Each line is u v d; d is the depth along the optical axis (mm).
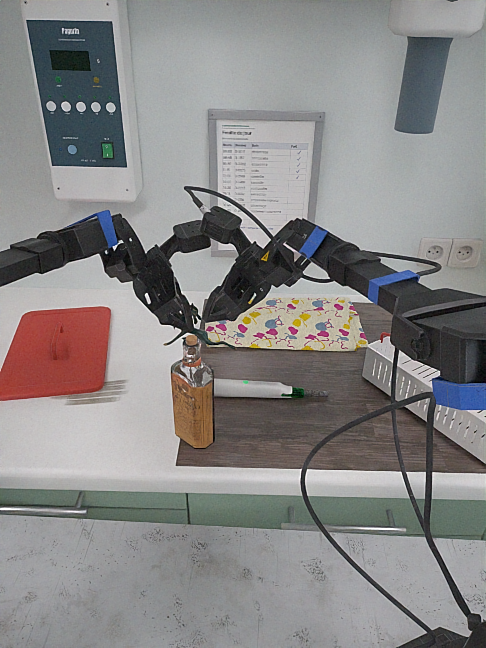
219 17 955
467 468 774
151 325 1118
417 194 1123
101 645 577
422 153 1077
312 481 759
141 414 870
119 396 910
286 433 833
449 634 585
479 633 421
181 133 1064
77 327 1085
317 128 1044
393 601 524
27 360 979
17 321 1123
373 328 1118
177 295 752
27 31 890
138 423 851
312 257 617
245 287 770
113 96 941
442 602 626
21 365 965
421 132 847
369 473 766
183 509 841
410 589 639
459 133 1055
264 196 1125
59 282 1252
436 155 1079
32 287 1260
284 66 996
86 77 925
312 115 1031
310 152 1074
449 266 1200
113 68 917
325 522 850
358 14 948
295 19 954
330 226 1165
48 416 862
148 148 1081
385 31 962
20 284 1256
